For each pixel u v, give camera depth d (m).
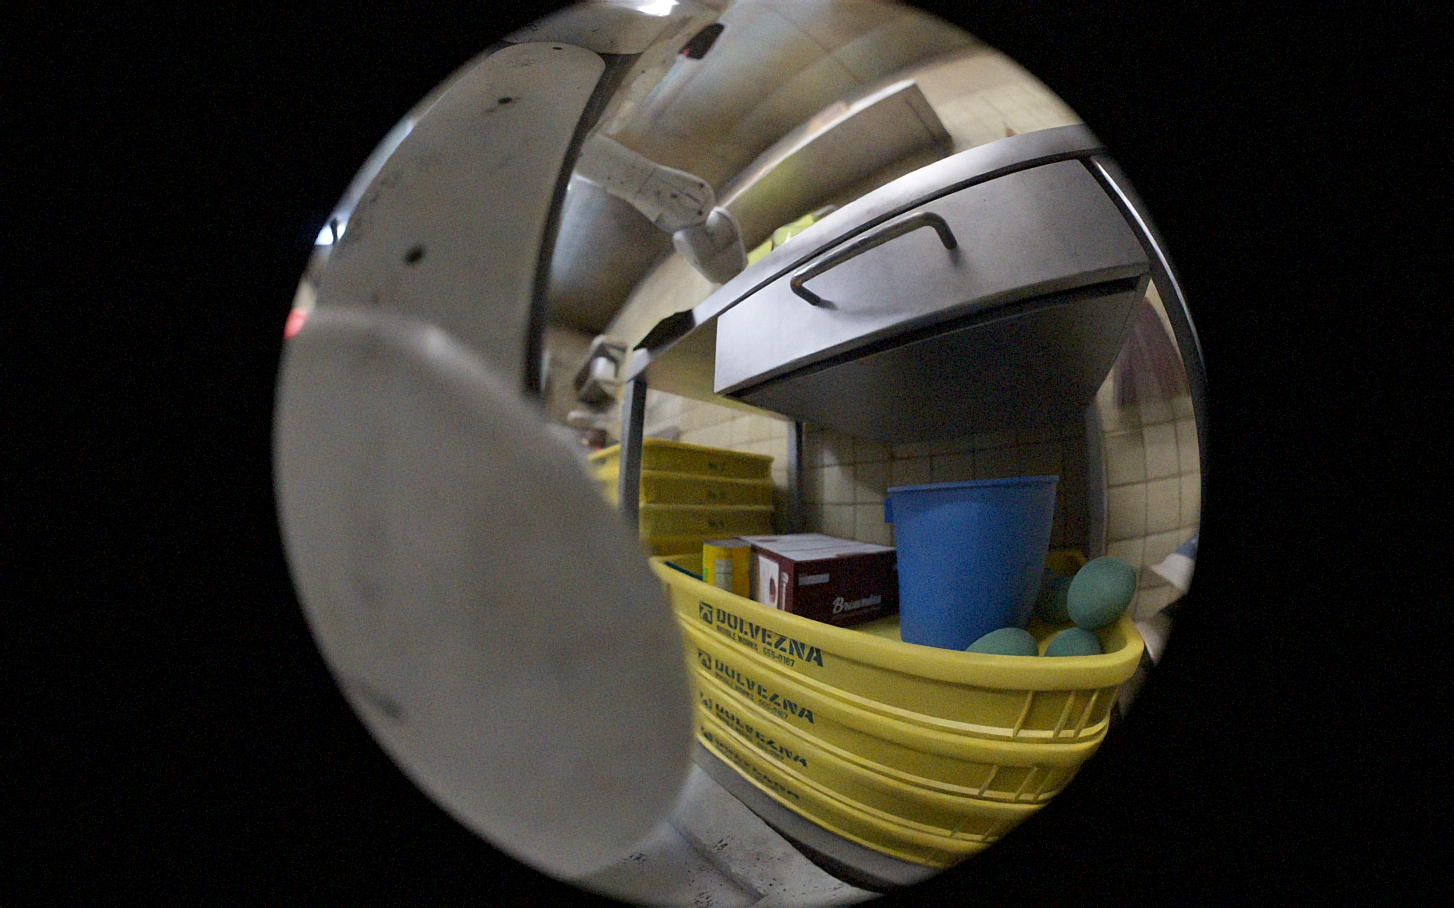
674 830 0.099
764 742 0.251
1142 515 0.213
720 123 1.077
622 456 0.551
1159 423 0.191
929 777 0.117
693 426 1.379
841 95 0.829
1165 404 0.175
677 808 0.113
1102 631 0.105
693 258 0.451
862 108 0.499
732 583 0.443
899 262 0.181
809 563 0.359
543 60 0.052
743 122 1.071
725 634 0.330
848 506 0.757
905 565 0.290
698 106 0.957
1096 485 0.286
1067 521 0.353
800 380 0.288
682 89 0.838
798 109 0.962
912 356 0.220
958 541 0.229
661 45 0.162
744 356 0.304
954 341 0.187
